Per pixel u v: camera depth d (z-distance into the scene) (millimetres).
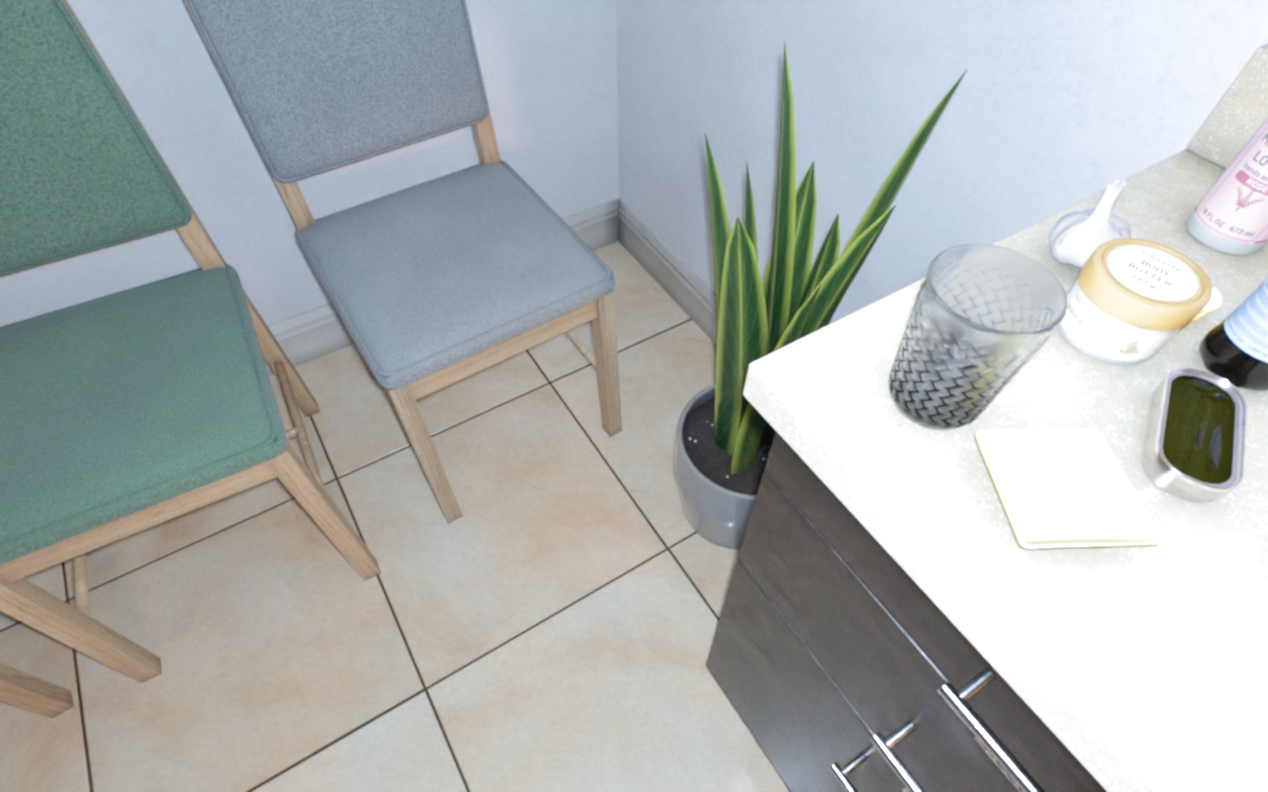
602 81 1596
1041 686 371
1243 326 464
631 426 1575
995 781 526
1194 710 353
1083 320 494
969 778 558
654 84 1484
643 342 1737
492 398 1619
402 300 1128
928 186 982
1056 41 752
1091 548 409
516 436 1553
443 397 1619
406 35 1139
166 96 1157
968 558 404
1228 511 426
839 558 587
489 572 1352
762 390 495
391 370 1046
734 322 948
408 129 1234
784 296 1007
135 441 946
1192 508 427
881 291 1158
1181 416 451
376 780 1127
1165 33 665
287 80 1078
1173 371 470
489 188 1320
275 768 1136
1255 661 369
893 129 992
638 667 1243
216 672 1228
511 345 1172
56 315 1092
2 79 883
